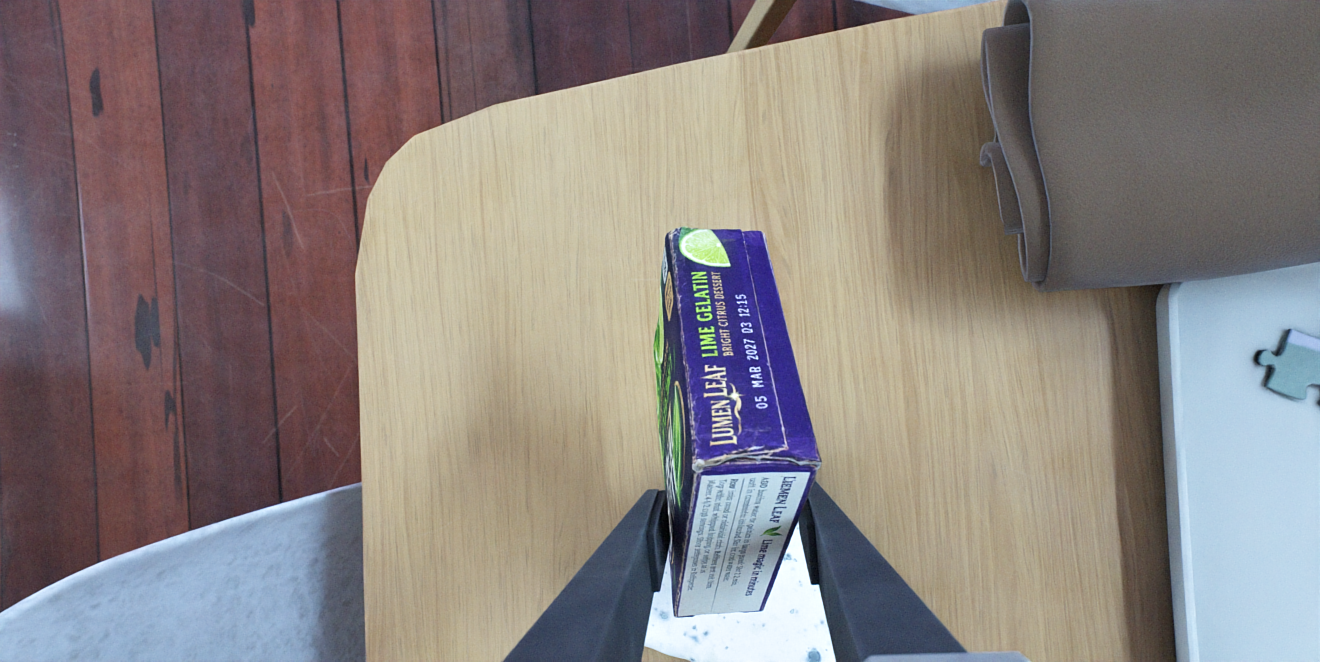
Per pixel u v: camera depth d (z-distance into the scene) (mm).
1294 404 326
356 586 551
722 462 172
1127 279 293
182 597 428
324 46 1176
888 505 345
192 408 1184
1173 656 331
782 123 355
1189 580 311
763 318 196
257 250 1180
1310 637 324
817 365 350
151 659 422
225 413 1178
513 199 368
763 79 356
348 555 533
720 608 233
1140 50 283
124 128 1207
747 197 356
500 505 365
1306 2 280
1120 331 337
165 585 415
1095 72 285
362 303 375
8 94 1228
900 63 350
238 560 451
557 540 361
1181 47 283
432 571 367
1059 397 339
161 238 1197
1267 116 282
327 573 522
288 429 1167
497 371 367
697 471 173
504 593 363
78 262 1210
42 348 1213
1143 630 333
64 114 1218
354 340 1160
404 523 369
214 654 458
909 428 345
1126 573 334
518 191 368
